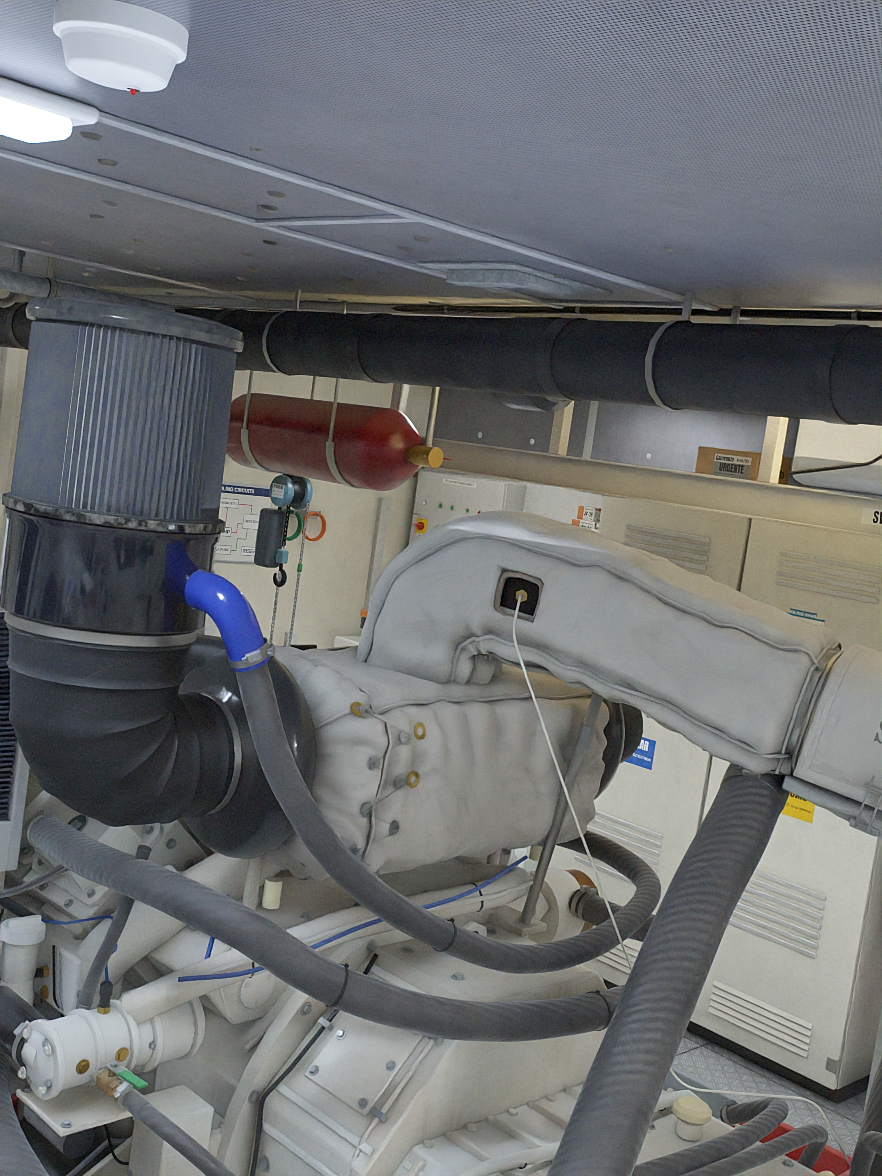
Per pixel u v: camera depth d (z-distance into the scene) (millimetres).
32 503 2052
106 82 1220
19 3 1198
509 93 1256
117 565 2045
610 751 2940
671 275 2216
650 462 5134
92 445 2028
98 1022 2329
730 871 2292
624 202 1679
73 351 2025
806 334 2116
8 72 1465
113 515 2030
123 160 1889
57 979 2582
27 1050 2296
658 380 2324
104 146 1806
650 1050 2103
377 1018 2198
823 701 2311
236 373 5239
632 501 4569
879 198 1469
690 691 2404
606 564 2478
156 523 2050
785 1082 4143
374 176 1741
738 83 1127
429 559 2563
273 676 2358
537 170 1567
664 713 2453
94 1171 2572
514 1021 2320
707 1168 2256
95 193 2227
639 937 3032
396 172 1695
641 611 2427
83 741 2108
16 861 2678
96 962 2324
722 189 1530
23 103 1515
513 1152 2363
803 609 4103
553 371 2514
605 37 1057
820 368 2065
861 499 3437
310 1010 2515
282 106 1435
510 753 2609
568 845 3020
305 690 2417
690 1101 2495
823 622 4054
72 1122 2265
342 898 2786
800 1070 4068
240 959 2377
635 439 5188
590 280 2407
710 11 967
